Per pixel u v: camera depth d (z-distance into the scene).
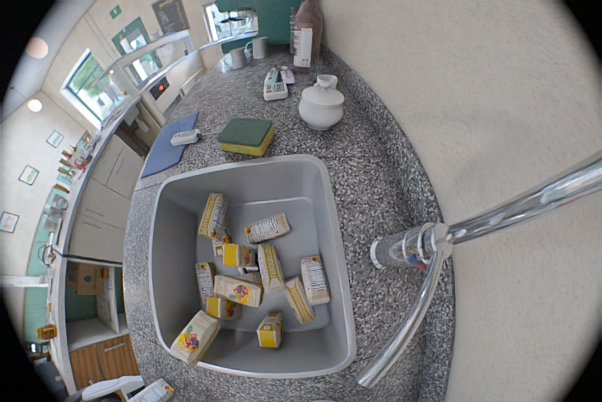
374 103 0.263
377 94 0.259
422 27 0.073
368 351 0.131
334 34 0.343
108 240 0.372
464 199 0.117
